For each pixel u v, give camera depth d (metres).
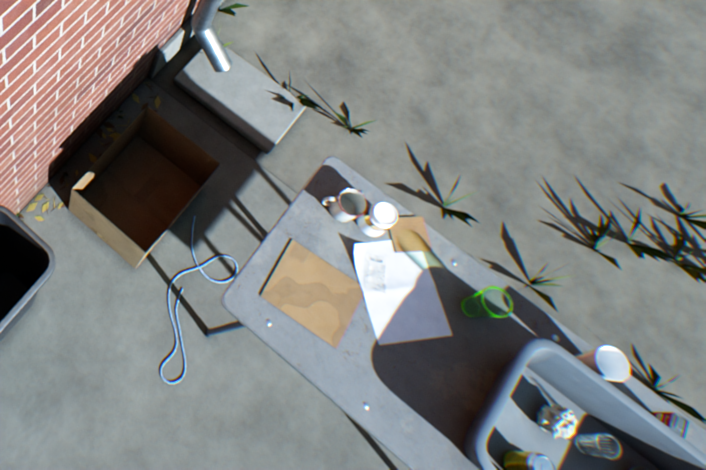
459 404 1.805
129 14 2.132
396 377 1.831
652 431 1.677
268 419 2.440
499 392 1.694
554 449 1.758
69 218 2.755
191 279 2.656
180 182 2.824
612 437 1.773
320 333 1.875
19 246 2.160
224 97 2.963
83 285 2.638
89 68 2.173
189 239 2.726
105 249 2.702
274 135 2.887
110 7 1.923
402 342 1.872
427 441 1.764
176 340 2.549
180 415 2.441
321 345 1.864
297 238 1.996
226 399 2.467
